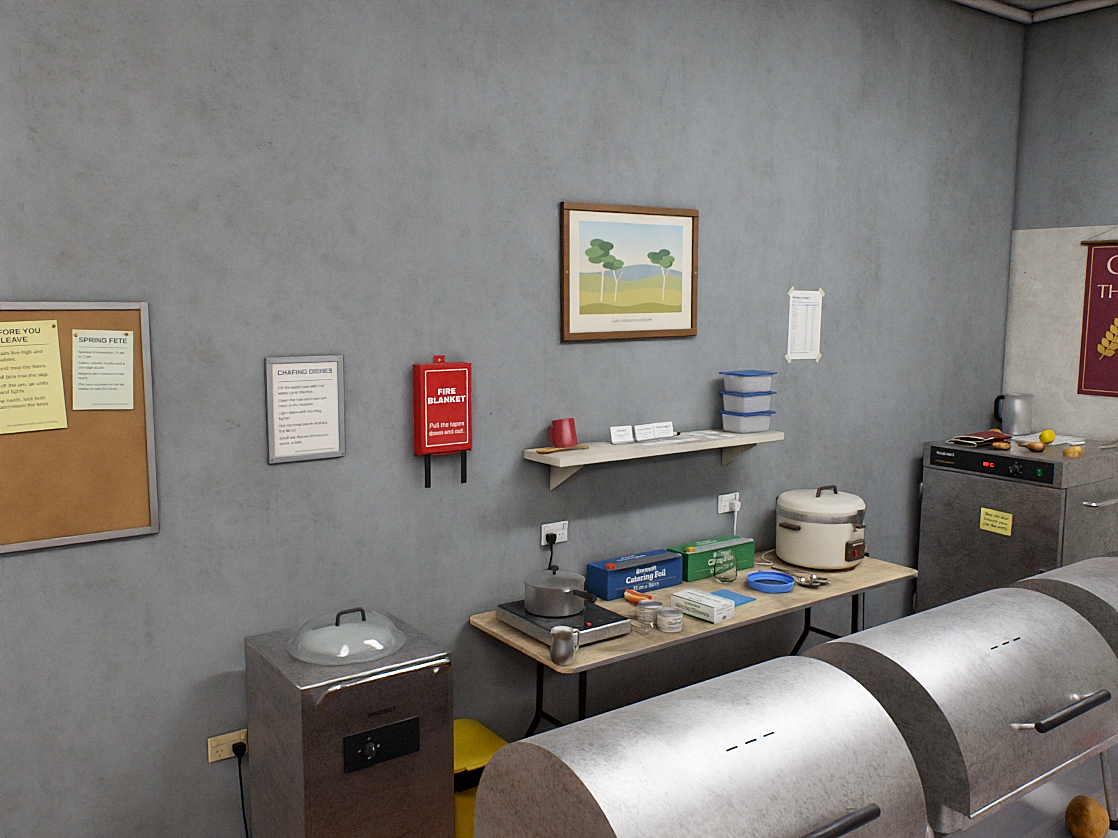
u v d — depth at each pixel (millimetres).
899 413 4682
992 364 5126
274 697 2582
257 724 2719
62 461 2519
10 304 2407
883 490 4670
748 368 4024
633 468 3706
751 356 4027
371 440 3044
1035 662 1835
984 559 4474
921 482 4708
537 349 3383
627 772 1321
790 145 4033
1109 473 4403
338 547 3016
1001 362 5176
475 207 3178
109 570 2625
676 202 3693
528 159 3280
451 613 3287
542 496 3463
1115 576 2226
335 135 2872
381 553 3107
